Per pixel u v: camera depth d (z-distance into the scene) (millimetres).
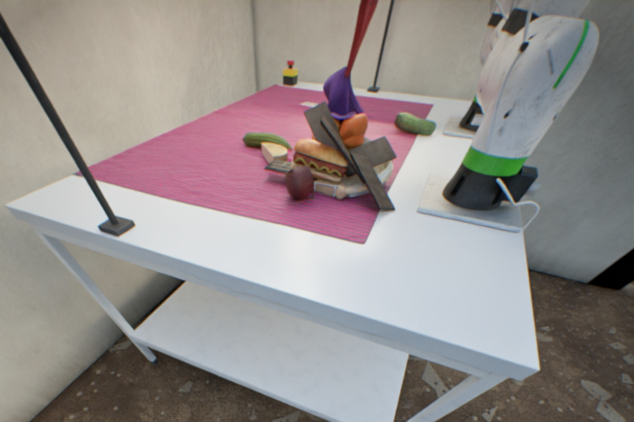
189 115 1183
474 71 1147
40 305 931
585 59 394
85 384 1163
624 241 1377
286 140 854
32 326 933
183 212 581
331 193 625
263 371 927
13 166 739
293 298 442
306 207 600
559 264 1578
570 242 1474
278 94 1204
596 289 1581
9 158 727
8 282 826
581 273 1567
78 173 681
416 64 1199
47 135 779
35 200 603
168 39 983
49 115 380
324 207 601
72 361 1119
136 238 520
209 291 1162
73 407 1100
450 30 1090
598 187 1264
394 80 1267
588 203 1321
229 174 697
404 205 614
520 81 433
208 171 706
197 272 494
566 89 422
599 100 1073
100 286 1106
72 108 808
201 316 1075
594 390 1181
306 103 1104
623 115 1077
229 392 1150
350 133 608
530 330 394
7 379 924
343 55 1272
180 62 1056
